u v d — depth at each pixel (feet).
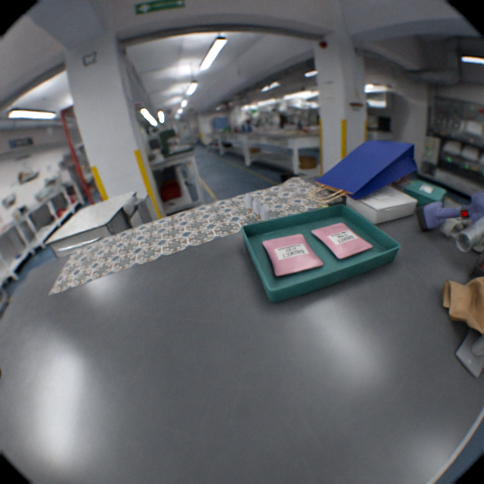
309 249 1.342
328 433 0.497
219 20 3.925
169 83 17.327
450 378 0.467
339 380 0.668
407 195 1.633
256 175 13.063
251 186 11.236
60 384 0.683
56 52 2.375
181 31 4.011
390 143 1.721
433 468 0.199
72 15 1.361
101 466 0.373
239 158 19.381
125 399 0.675
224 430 0.571
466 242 0.664
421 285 0.942
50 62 2.594
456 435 0.252
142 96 11.580
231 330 0.978
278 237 1.592
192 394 0.710
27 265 8.049
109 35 2.845
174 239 1.827
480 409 0.263
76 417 0.547
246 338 0.927
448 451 0.219
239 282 1.261
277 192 2.429
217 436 0.551
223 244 1.645
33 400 0.544
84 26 1.962
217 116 44.679
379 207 1.487
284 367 0.773
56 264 1.832
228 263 1.434
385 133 11.943
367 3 2.853
